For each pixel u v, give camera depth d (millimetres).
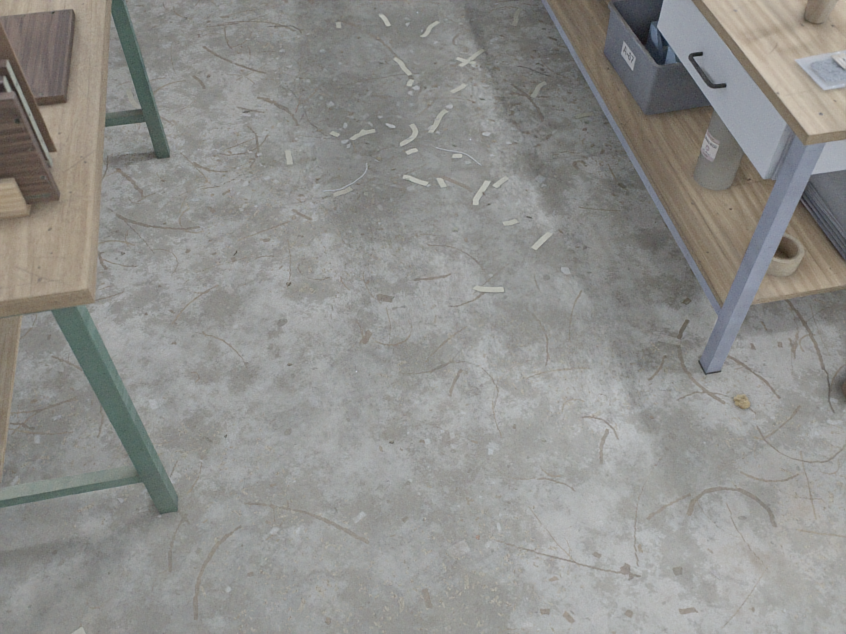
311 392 2078
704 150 2173
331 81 2907
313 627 1710
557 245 2402
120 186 2562
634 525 1853
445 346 2170
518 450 1973
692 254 2090
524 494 1901
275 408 2048
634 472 1936
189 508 1879
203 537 1834
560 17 2764
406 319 2227
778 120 1613
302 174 2597
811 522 1857
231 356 2149
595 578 1776
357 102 2831
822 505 1883
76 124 1510
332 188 2556
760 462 1953
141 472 1724
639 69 2407
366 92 2867
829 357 2147
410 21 3150
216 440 1991
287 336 2191
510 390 2082
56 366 2129
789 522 1857
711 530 1845
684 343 2176
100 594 1754
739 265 2053
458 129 2739
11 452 1970
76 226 1344
